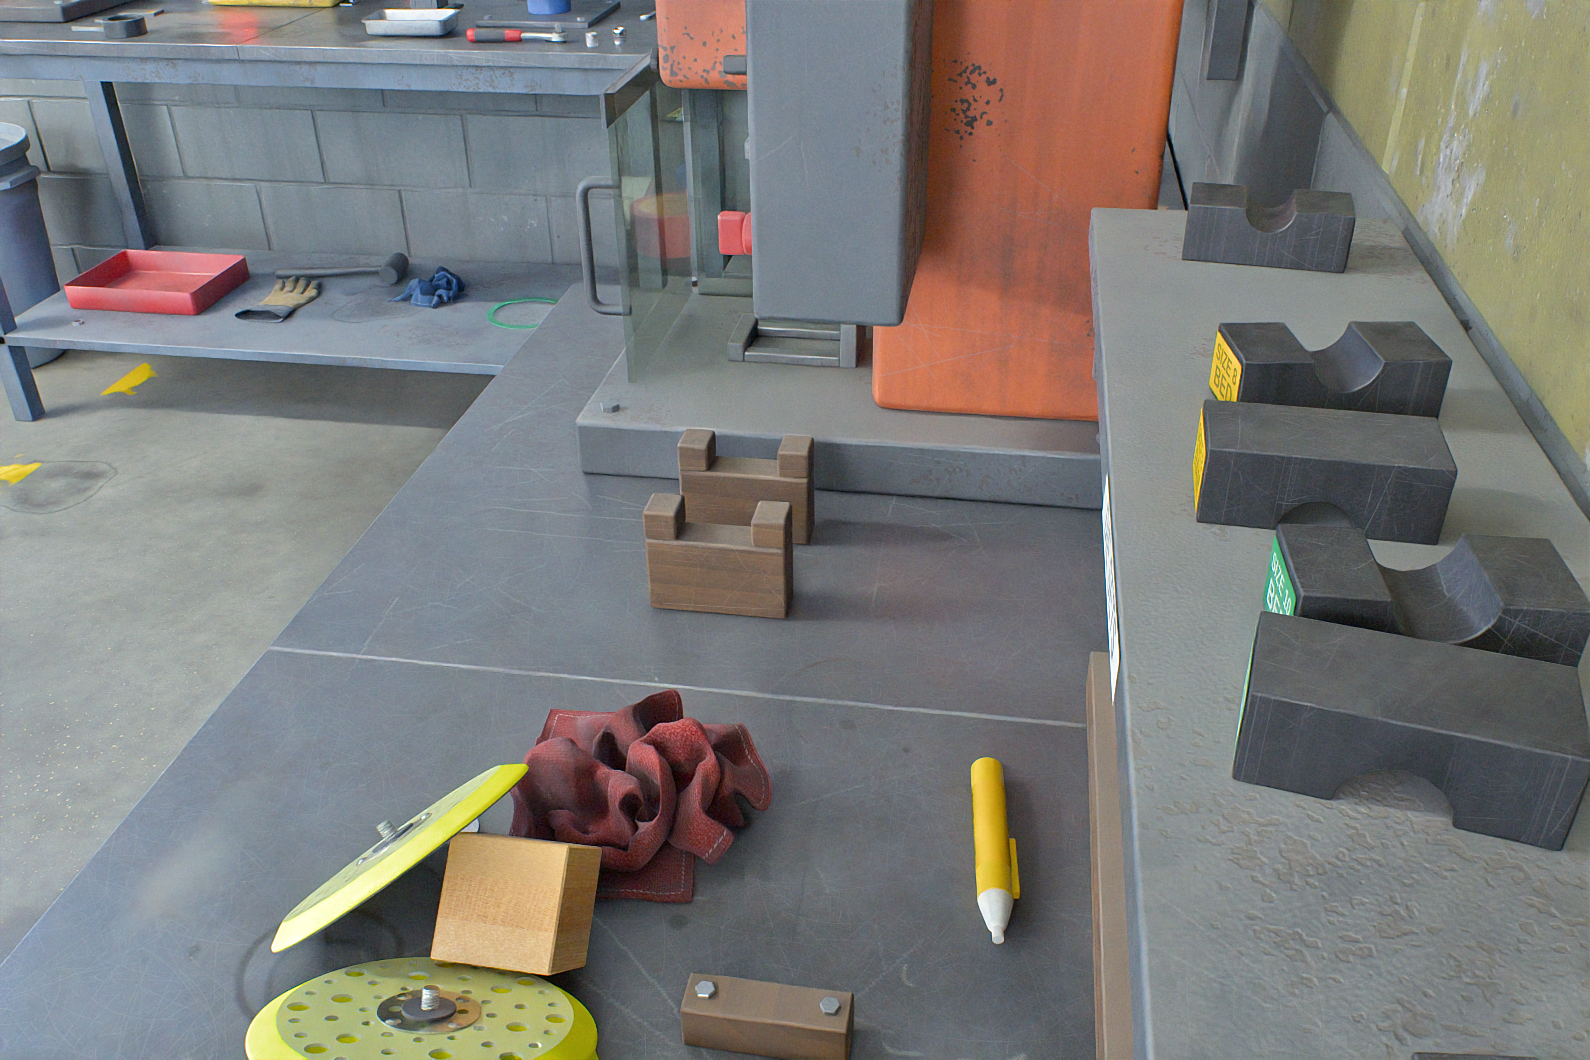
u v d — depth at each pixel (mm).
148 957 701
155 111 3520
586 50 2571
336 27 2793
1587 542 464
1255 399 531
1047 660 908
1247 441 466
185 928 717
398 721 862
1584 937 316
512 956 639
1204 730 382
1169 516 482
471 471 1146
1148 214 768
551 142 3383
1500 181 609
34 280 3471
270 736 851
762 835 771
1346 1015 298
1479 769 336
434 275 3349
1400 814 352
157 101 3508
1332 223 674
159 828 782
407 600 980
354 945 706
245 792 807
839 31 795
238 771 824
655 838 725
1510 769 333
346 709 874
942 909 721
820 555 1025
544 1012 612
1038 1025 657
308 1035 567
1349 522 477
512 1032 589
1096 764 774
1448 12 704
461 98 3363
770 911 722
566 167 3410
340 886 643
